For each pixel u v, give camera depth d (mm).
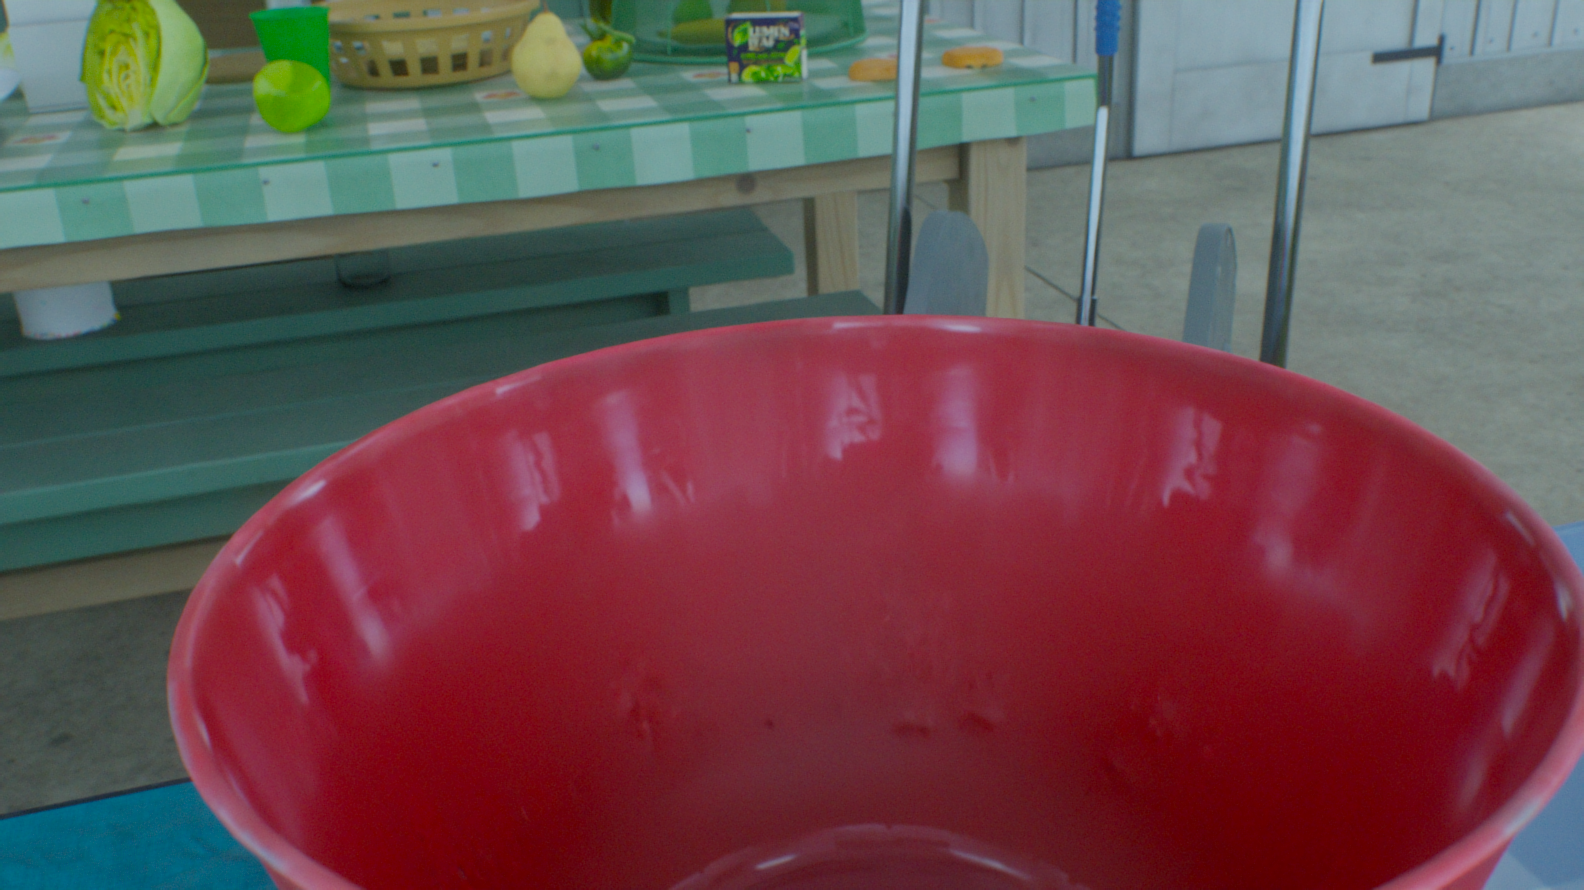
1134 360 426
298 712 337
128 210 1411
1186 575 421
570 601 433
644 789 439
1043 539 448
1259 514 403
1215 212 3831
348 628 367
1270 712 395
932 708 459
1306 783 378
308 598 354
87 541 1665
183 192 1419
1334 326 3018
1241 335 2997
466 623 406
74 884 462
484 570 413
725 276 2134
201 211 1429
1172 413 421
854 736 461
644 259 2149
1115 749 433
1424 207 3774
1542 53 4680
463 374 1750
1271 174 4154
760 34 1646
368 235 1551
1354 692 369
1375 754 356
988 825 445
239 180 1429
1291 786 383
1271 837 384
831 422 457
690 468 451
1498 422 2548
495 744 407
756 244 2192
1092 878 424
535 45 1609
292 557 351
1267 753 393
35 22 1682
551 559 429
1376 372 2781
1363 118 4550
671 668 449
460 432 407
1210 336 1113
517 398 420
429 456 399
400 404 1672
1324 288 3237
